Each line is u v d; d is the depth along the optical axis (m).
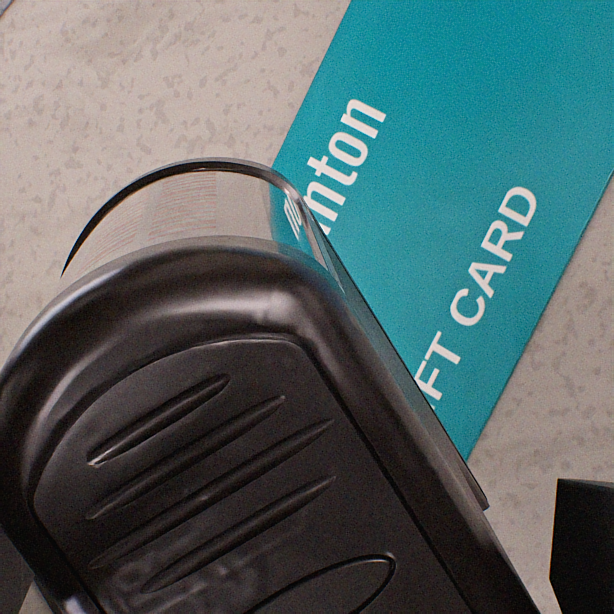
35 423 0.099
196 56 0.244
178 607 0.103
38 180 0.261
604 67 0.205
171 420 0.100
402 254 0.220
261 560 0.103
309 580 0.103
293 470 0.101
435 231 0.217
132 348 0.099
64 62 0.260
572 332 0.205
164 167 0.156
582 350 0.204
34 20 0.265
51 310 0.101
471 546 0.105
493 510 0.209
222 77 0.241
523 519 0.206
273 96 0.236
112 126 0.253
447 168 0.217
